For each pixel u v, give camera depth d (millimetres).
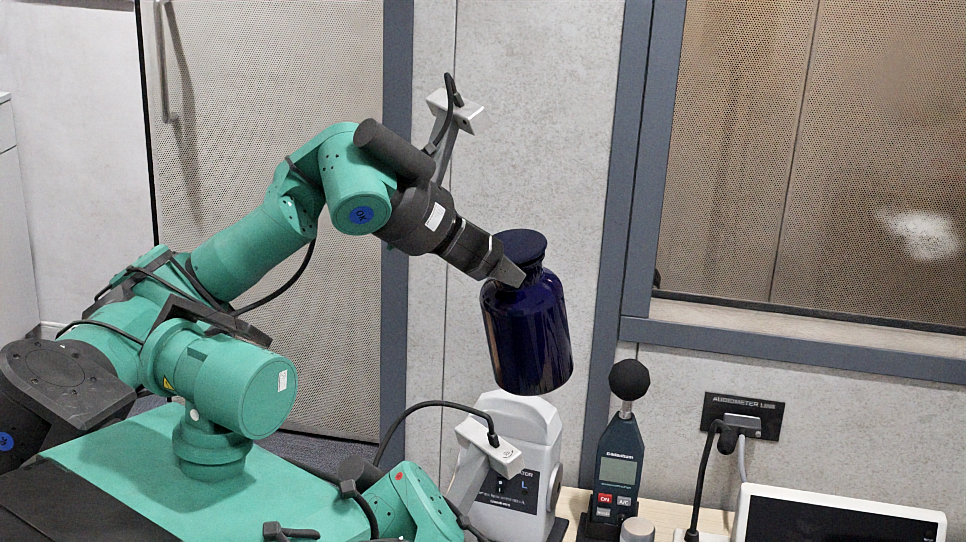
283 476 909
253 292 3100
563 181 1651
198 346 870
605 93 1586
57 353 1032
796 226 2853
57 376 1002
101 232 3452
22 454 992
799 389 1711
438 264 1745
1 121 3263
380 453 1271
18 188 3389
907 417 1695
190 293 1261
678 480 1817
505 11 1567
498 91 1615
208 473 888
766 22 2668
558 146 1631
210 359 853
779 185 2819
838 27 2641
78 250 3495
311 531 844
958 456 1705
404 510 1157
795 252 2881
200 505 859
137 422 965
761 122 2765
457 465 1656
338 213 1188
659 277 1929
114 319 1166
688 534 1596
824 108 2722
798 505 1537
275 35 2789
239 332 905
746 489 1552
